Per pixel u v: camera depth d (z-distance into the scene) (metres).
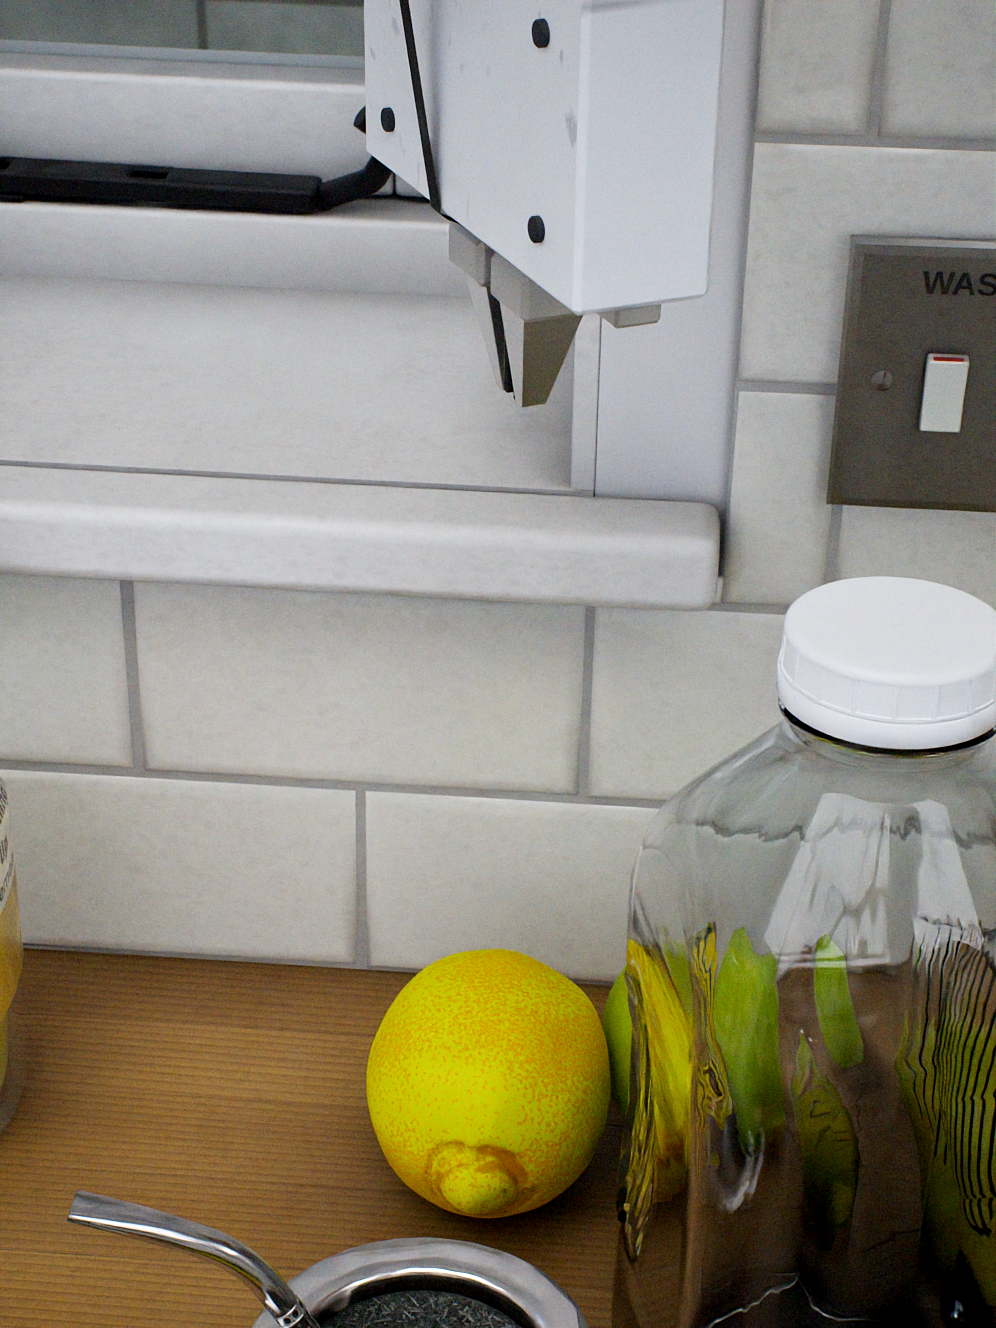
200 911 0.865
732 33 0.704
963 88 0.700
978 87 0.699
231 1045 0.834
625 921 0.850
